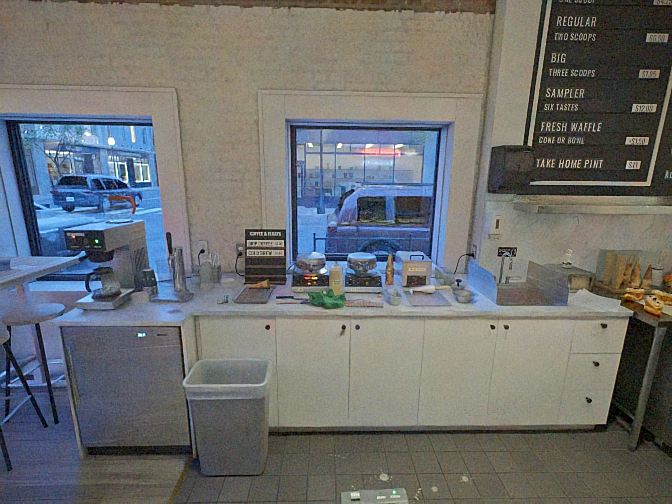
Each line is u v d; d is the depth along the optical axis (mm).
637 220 2564
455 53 2440
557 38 2276
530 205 2306
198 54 2397
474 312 2026
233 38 2379
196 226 2668
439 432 2299
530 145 2425
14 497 1811
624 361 2371
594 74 2333
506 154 2246
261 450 1902
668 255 2627
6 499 1800
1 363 2859
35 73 2396
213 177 2589
